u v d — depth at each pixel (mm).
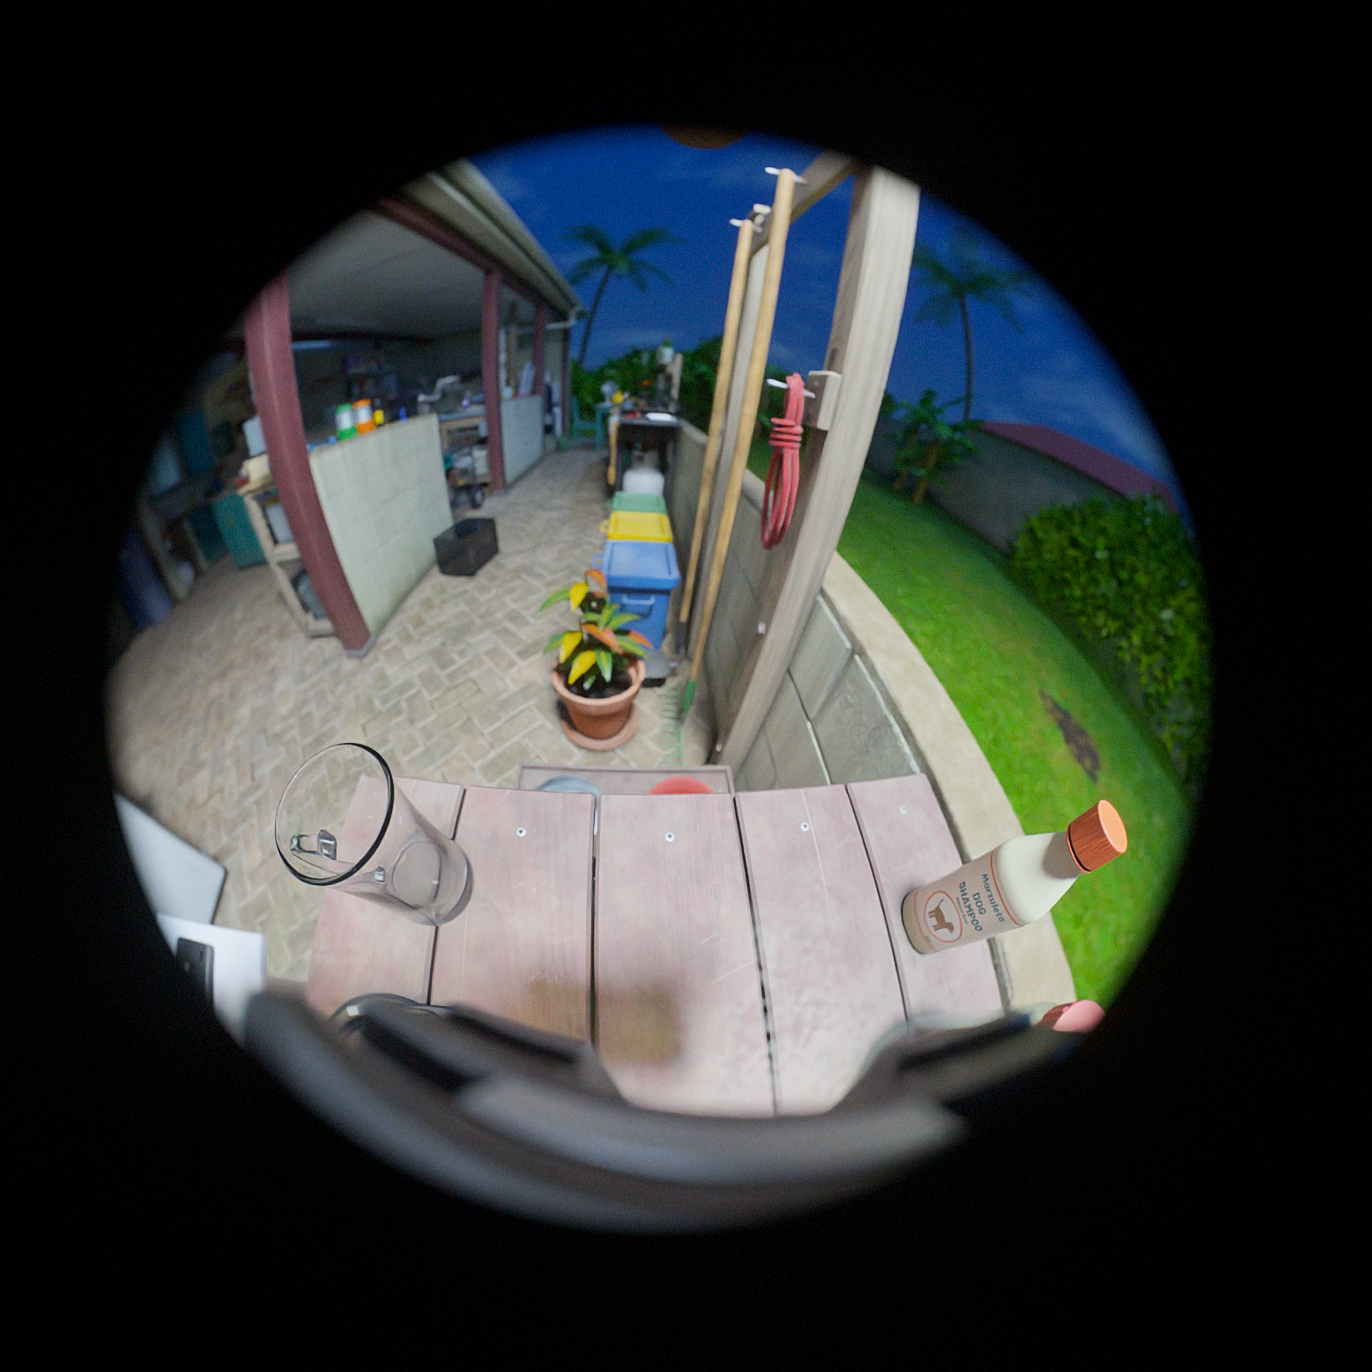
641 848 256
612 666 1170
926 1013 150
